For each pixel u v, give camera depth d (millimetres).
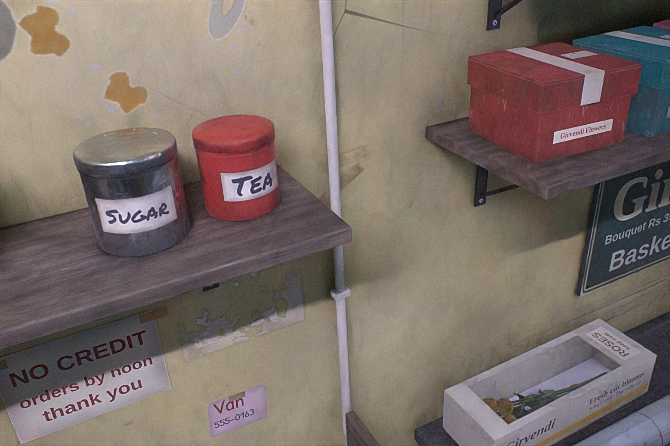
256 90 797
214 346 936
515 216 1138
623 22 1060
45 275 620
